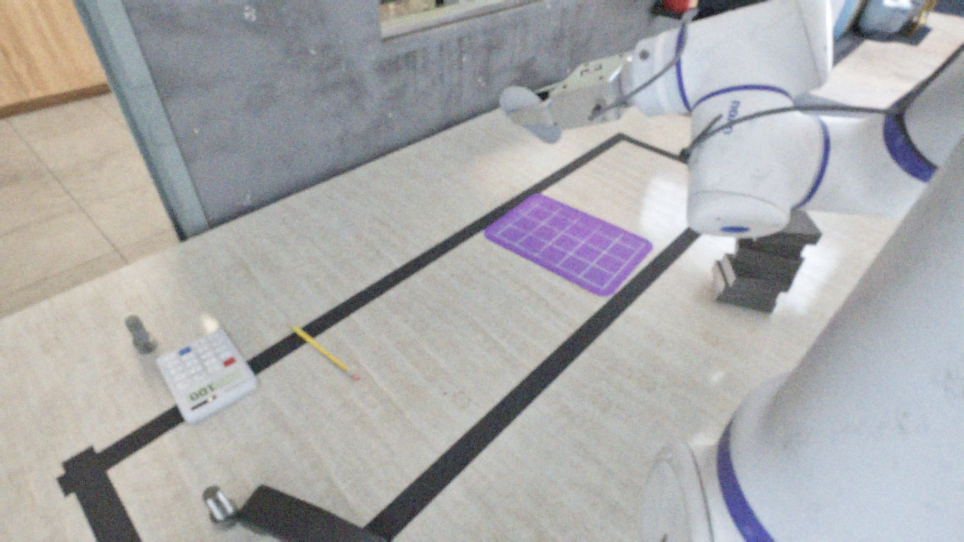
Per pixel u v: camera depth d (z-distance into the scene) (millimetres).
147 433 684
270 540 587
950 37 5137
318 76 1100
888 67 4335
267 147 1089
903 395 215
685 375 792
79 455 657
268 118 1060
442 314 874
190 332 823
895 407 220
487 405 737
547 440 697
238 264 955
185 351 773
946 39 5075
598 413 733
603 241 1046
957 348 193
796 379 291
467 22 1352
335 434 693
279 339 818
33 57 2960
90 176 2559
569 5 1644
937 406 204
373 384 758
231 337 818
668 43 578
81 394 727
